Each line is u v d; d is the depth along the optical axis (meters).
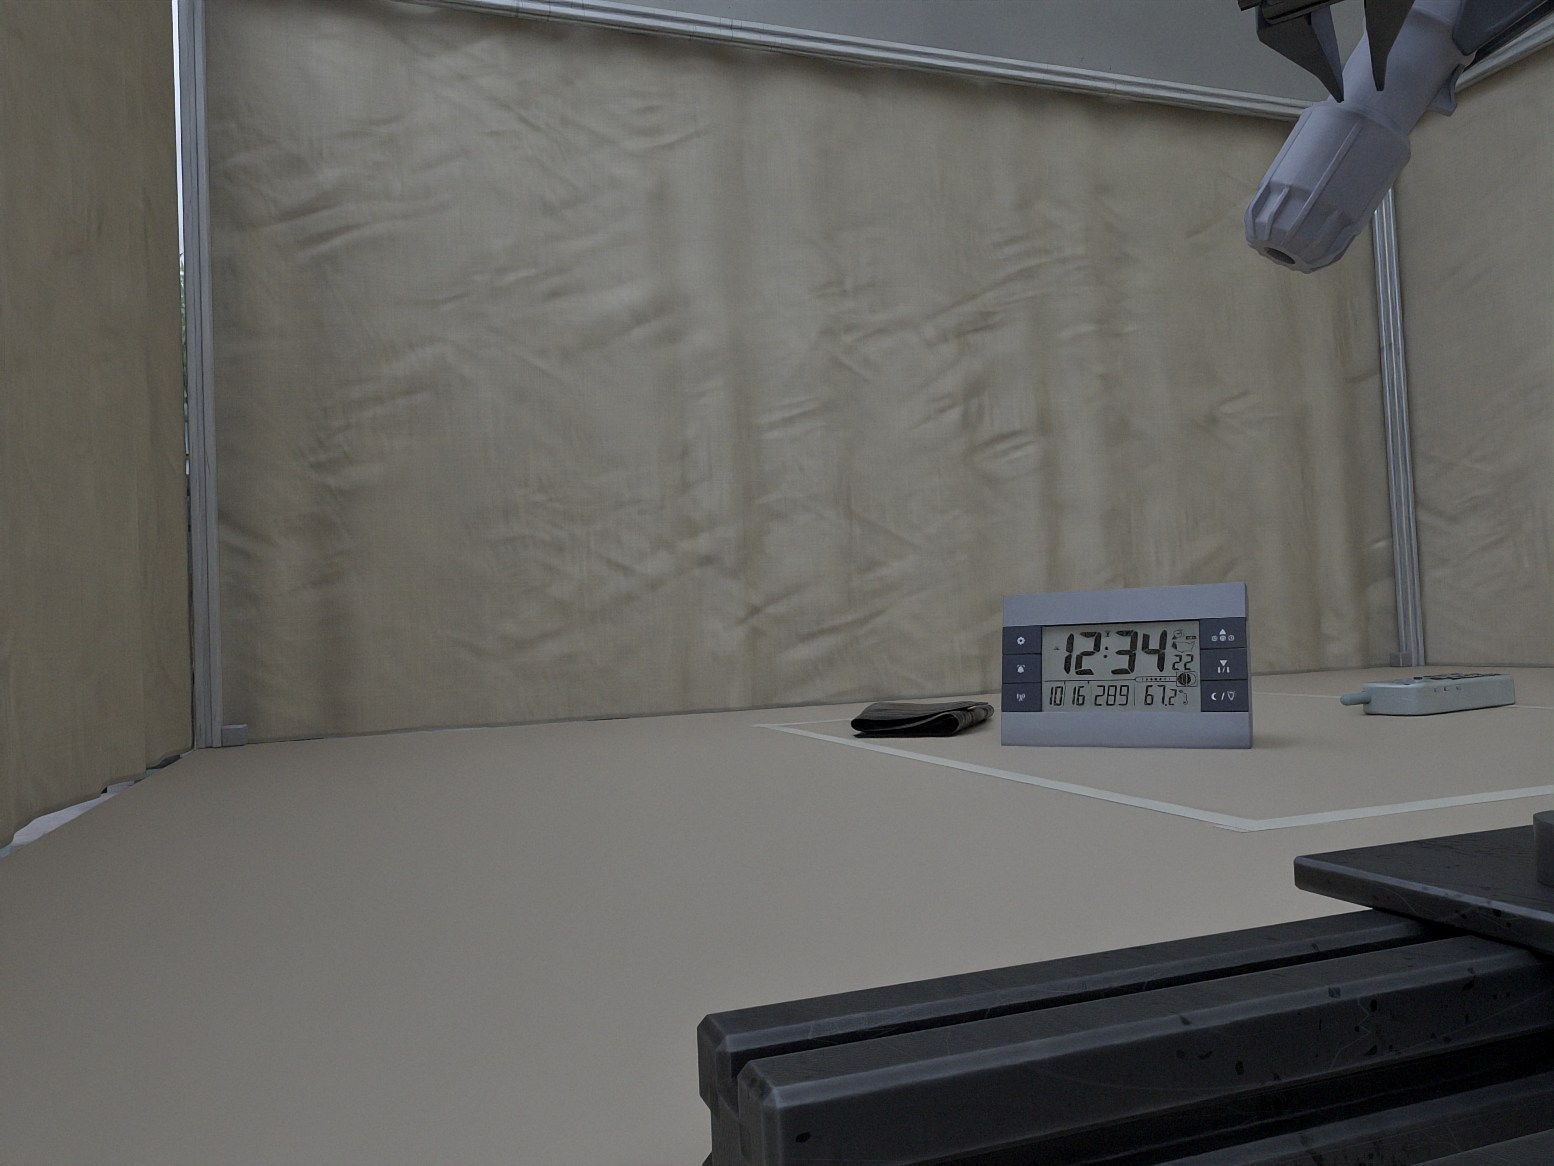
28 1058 0.231
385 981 0.274
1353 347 1.476
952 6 1.493
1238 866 0.357
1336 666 1.435
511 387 1.110
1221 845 0.390
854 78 1.256
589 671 1.130
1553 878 0.174
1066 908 0.315
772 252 1.214
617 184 1.158
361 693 1.048
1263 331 1.416
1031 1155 0.139
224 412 1.031
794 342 1.213
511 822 0.507
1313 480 1.440
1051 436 1.319
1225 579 1.388
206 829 0.525
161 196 0.945
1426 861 0.195
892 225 1.262
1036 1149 0.140
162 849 0.476
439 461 1.094
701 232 1.183
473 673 1.091
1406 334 1.469
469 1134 0.186
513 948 0.298
